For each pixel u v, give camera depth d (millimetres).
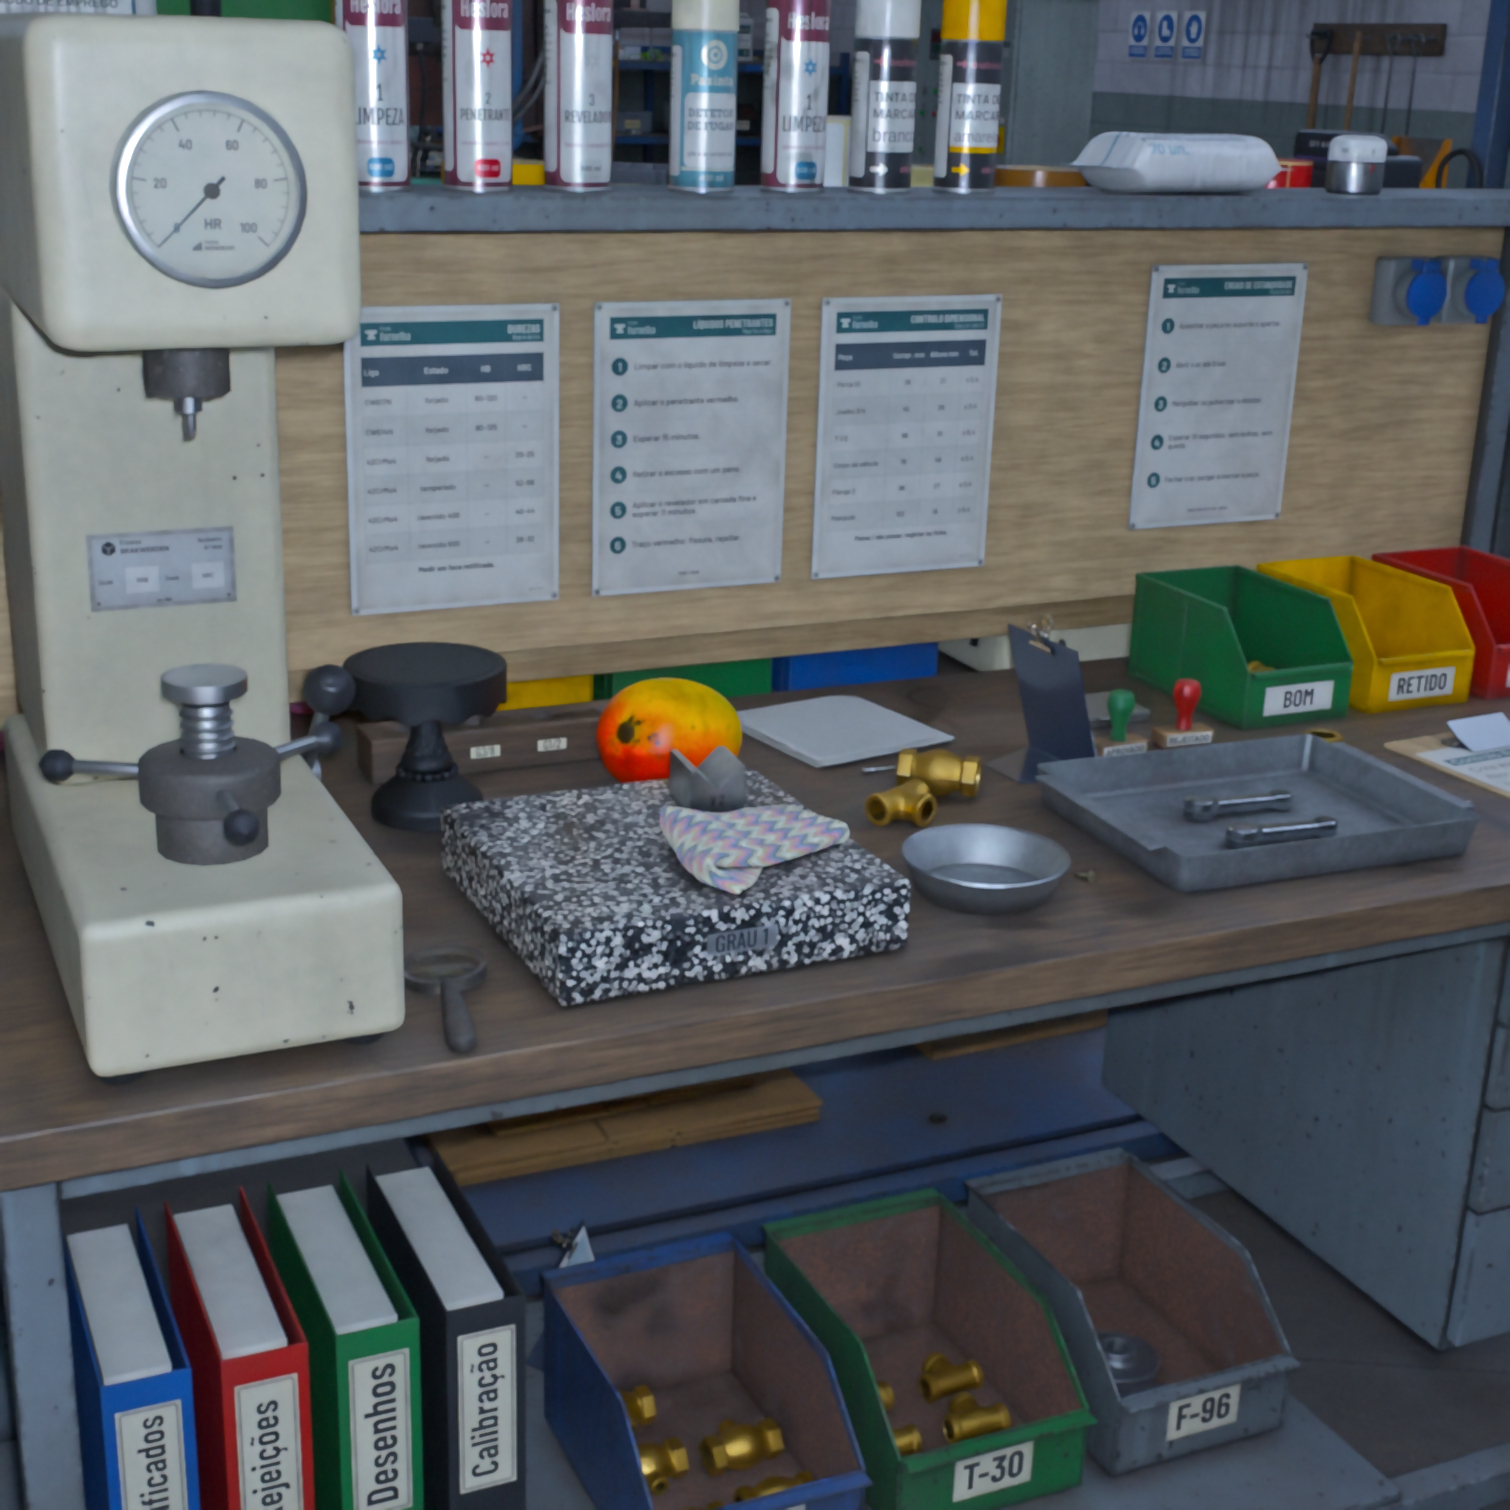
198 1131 1424
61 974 1529
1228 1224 3025
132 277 1281
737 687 2456
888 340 2276
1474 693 2448
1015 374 2362
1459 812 1958
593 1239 2602
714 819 1715
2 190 1420
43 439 1537
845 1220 2310
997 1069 3048
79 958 1392
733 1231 2650
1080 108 7404
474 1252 1987
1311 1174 2285
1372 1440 2558
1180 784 2103
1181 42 9801
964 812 2016
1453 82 8256
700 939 1604
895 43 2041
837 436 2286
